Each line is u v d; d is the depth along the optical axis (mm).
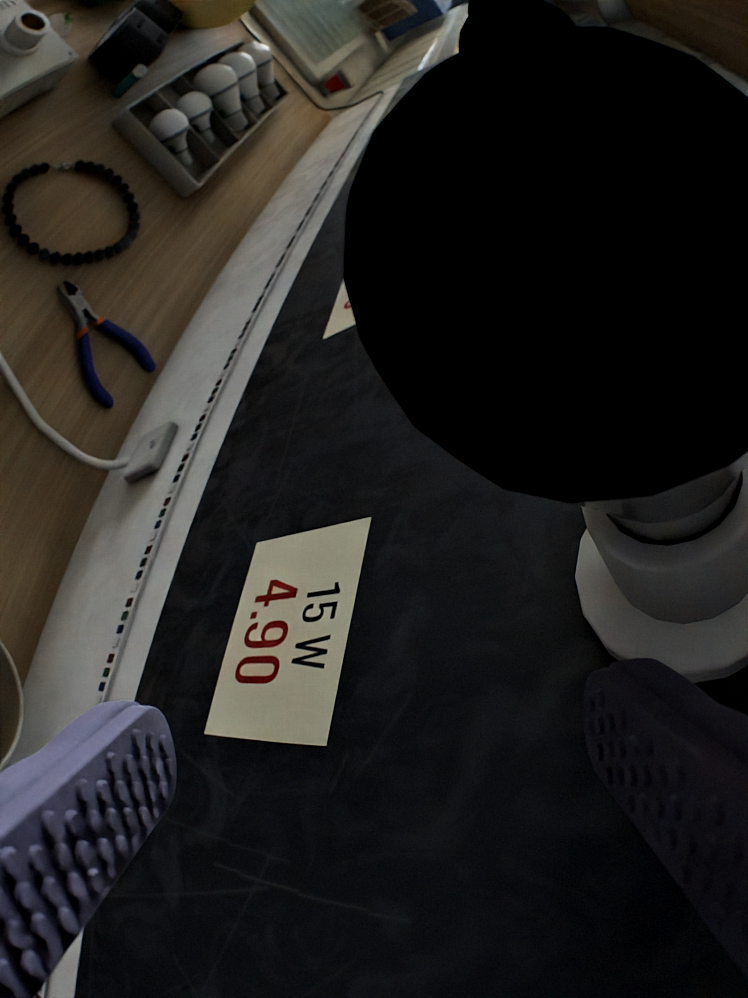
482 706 148
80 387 413
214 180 598
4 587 327
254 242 579
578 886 105
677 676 67
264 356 357
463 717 149
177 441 372
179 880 163
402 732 157
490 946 106
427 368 61
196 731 202
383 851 137
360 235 61
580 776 122
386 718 162
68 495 388
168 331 506
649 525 97
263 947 133
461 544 185
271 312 410
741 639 110
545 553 165
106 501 392
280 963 127
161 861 172
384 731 160
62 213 409
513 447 62
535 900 108
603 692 73
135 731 70
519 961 100
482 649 159
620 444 55
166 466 359
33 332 378
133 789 65
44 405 381
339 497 233
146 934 154
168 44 550
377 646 180
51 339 393
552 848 115
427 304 55
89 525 388
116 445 436
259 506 262
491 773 135
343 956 121
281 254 490
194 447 343
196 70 581
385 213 56
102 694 254
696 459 57
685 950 82
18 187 367
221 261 587
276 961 128
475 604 169
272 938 134
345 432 256
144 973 143
